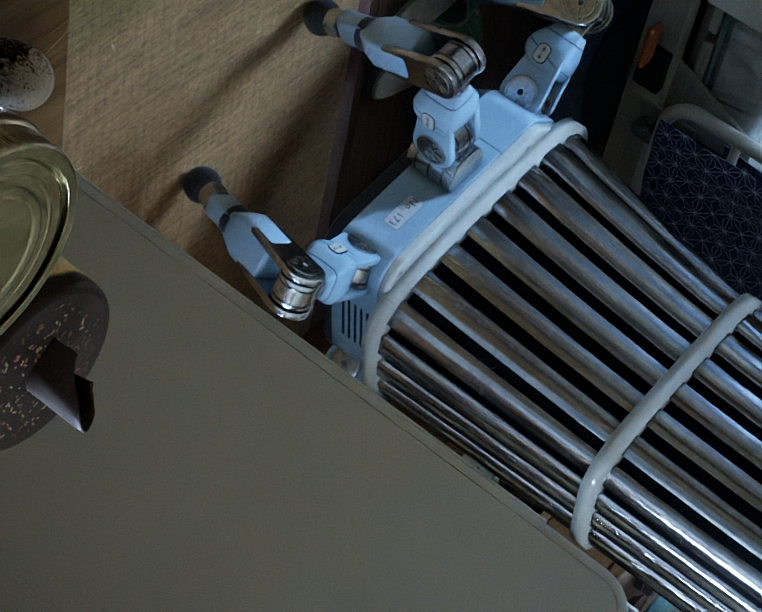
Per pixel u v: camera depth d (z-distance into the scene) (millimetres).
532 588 1703
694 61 3074
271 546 1705
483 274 2600
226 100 2598
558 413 2538
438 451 1774
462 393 2574
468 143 2594
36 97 821
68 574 1675
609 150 3210
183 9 2388
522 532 1733
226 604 1670
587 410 2508
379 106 2972
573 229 2639
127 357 1805
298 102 2761
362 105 2924
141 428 1763
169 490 1729
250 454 1756
